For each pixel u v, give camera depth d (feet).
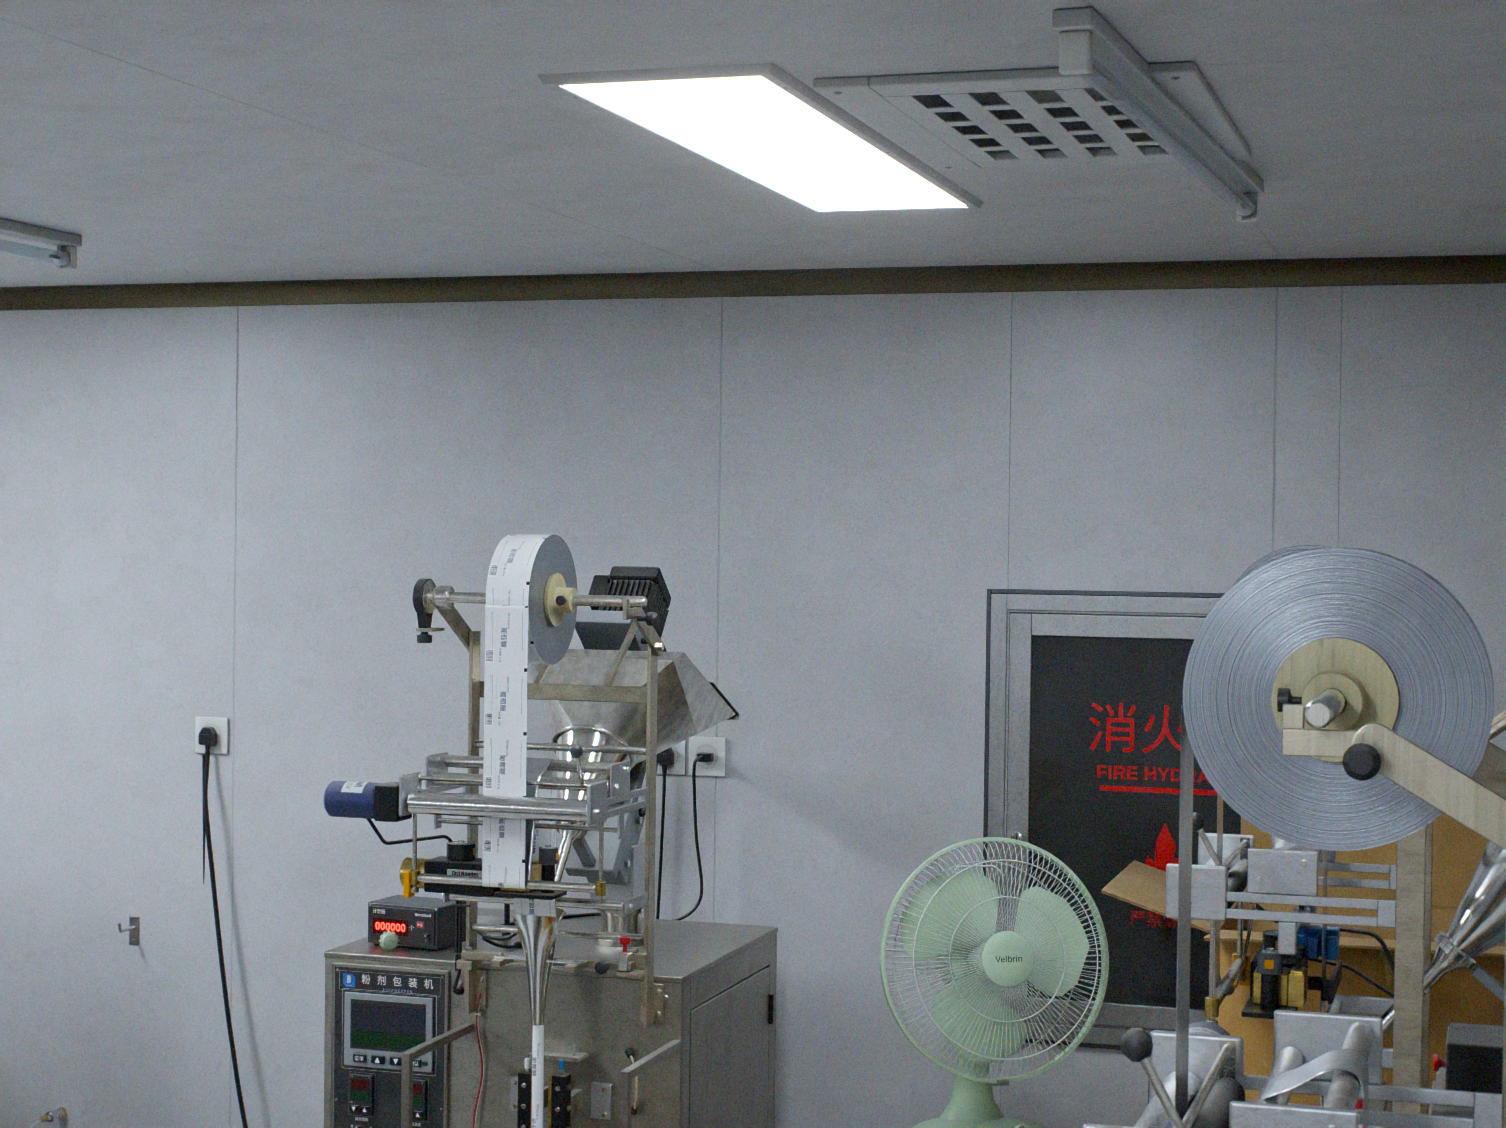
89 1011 18.297
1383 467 15.393
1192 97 9.593
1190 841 6.277
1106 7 8.197
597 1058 14.414
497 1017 14.608
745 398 16.678
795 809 16.595
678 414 16.827
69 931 18.343
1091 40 8.258
